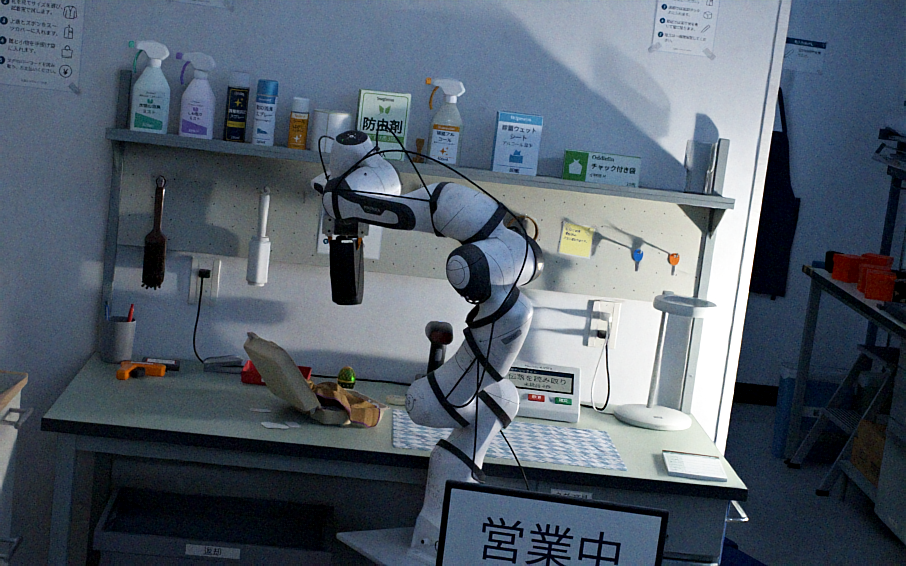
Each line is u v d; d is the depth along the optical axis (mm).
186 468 4542
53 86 4349
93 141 4380
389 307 4493
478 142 4429
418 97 4401
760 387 8759
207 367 4368
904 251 8100
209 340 4485
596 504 2556
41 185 4393
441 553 2589
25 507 4539
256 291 4469
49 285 4439
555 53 4398
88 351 4475
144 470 4538
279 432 3866
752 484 7192
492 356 3519
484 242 3481
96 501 4461
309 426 3950
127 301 4457
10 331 4455
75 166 4389
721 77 4430
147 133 4179
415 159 4327
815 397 7641
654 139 4450
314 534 4413
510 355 3530
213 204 4390
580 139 4440
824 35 8468
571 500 2558
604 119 4434
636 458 4015
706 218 4460
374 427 4012
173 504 4369
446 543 2585
